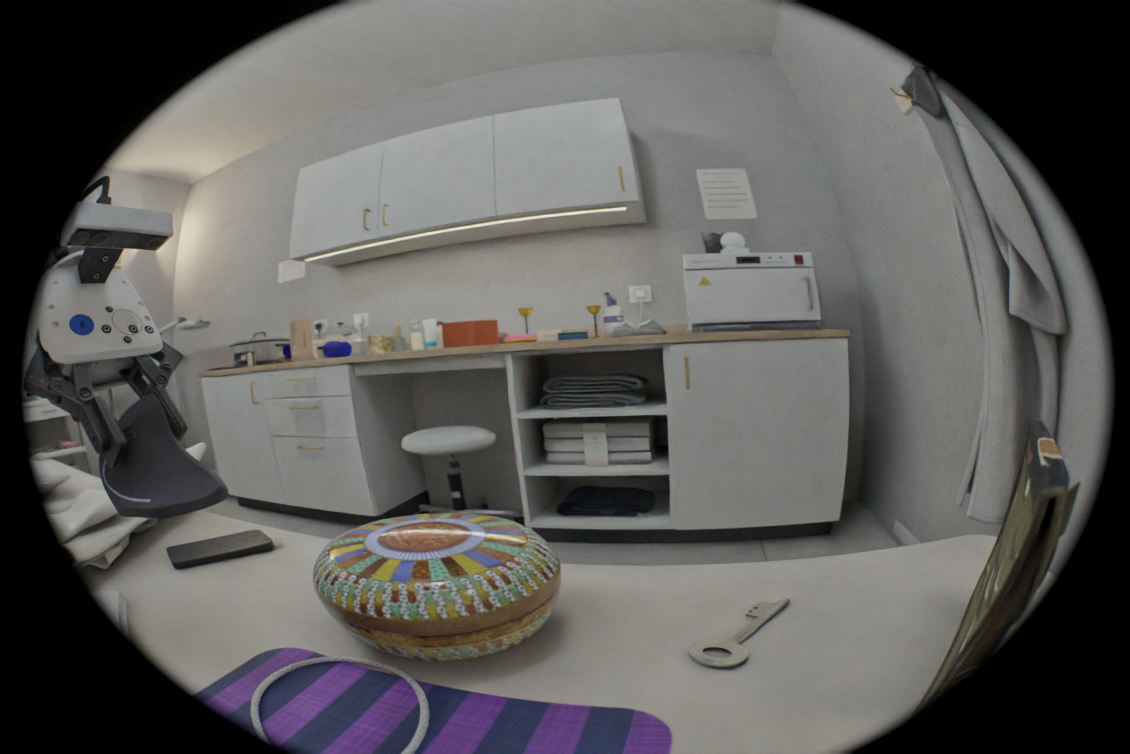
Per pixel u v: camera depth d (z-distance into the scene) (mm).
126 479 177
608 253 1889
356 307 2167
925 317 1128
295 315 2260
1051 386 525
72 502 422
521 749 133
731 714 149
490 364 1605
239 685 149
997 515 564
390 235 1748
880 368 1545
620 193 1534
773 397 1387
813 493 1390
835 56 965
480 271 2012
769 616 237
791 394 1373
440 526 279
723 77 1635
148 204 2080
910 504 1238
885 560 292
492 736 143
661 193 1806
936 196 862
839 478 1365
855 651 179
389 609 192
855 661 169
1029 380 589
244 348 1958
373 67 1601
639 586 316
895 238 1211
